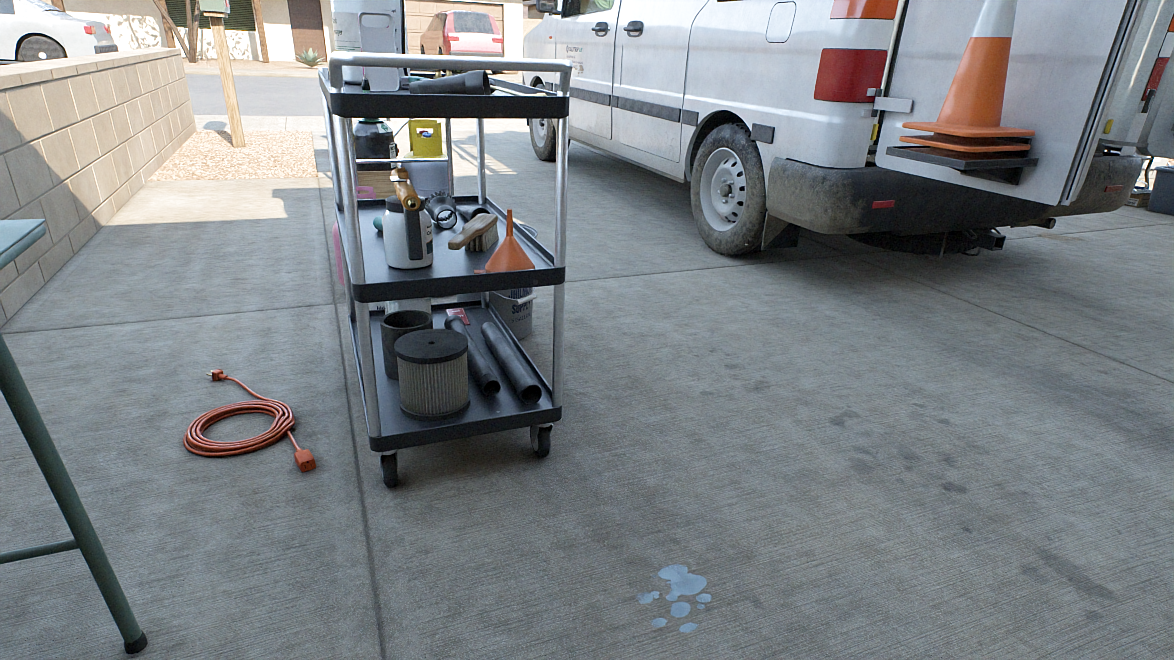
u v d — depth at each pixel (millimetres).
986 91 1918
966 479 1673
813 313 2694
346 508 1479
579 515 1485
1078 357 2389
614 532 1437
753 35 2910
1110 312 2830
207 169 4924
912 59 2368
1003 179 2053
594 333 2424
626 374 2130
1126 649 1215
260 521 1432
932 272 3265
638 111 3966
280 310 2512
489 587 1281
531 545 1391
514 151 6365
